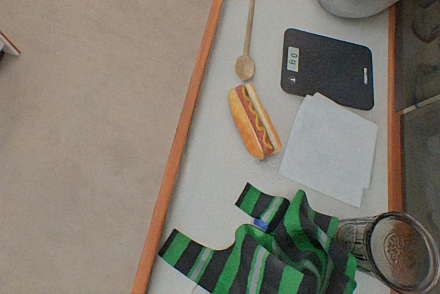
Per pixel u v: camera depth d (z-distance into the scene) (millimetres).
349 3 522
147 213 1256
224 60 517
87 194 1235
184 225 414
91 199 1232
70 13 1501
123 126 1360
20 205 1176
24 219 1163
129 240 1208
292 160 474
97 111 1360
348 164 490
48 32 1444
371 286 435
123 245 1198
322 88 514
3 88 1315
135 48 1506
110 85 1414
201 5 1675
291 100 515
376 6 519
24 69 1361
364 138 512
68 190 1227
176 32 1584
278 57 541
